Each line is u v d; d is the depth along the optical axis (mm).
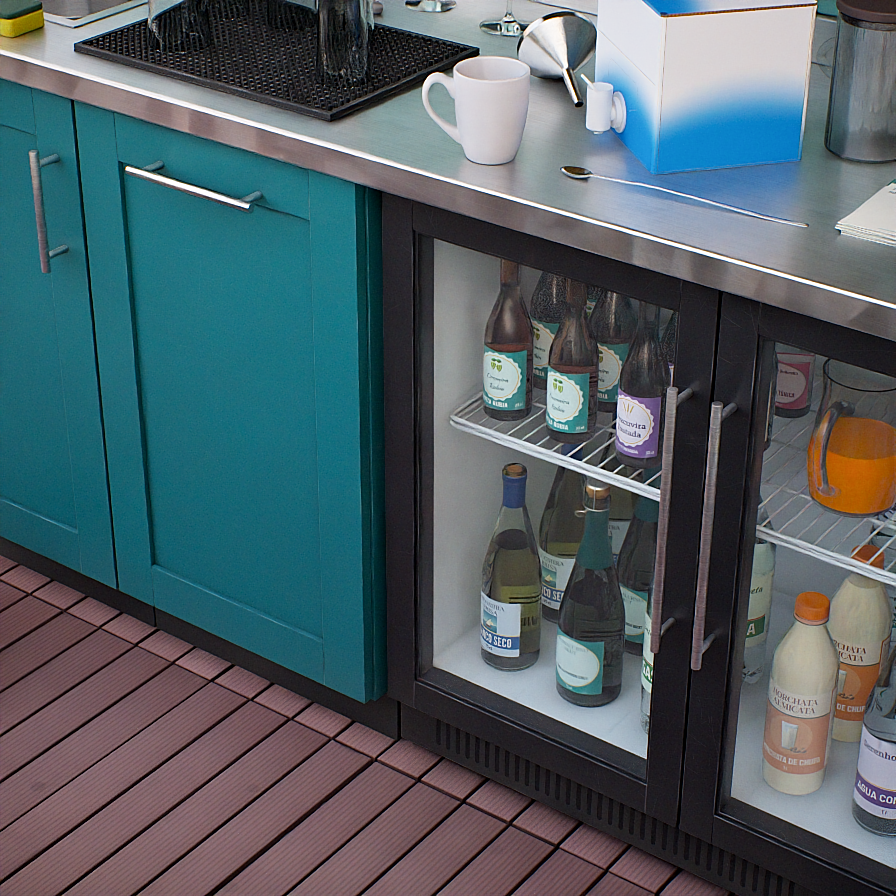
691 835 2477
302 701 2851
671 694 2360
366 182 2261
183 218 2511
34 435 2888
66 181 2605
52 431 2858
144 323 2639
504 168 2211
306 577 2651
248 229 2449
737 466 2164
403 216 2308
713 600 2262
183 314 2585
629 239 2072
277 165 2364
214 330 2562
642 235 2061
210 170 2435
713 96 2167
